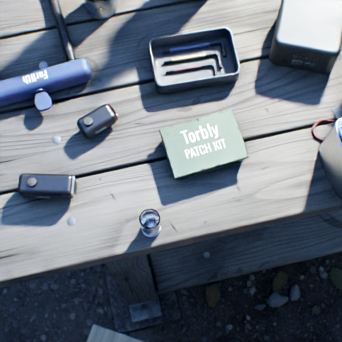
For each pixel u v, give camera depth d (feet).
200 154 2.924
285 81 3.158
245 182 2.976
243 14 3.296
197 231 2.896
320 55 3.012
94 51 3.229
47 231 2.904
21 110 3.120
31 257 2.863
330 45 2.999
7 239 2.893
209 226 2.904
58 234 2.899
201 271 4.612
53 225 2.914
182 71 3.171
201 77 3.158
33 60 3.215
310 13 3.062
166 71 3.152
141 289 4.415
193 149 2.933
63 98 3.150
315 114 3.094
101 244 2.880
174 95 3.138
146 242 2.881
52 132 3.076
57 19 3.221
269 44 3.232
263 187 2.966
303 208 2.929
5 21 3.296
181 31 3.264
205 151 2.929
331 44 3.001
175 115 3.100
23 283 5.383
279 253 4.651
